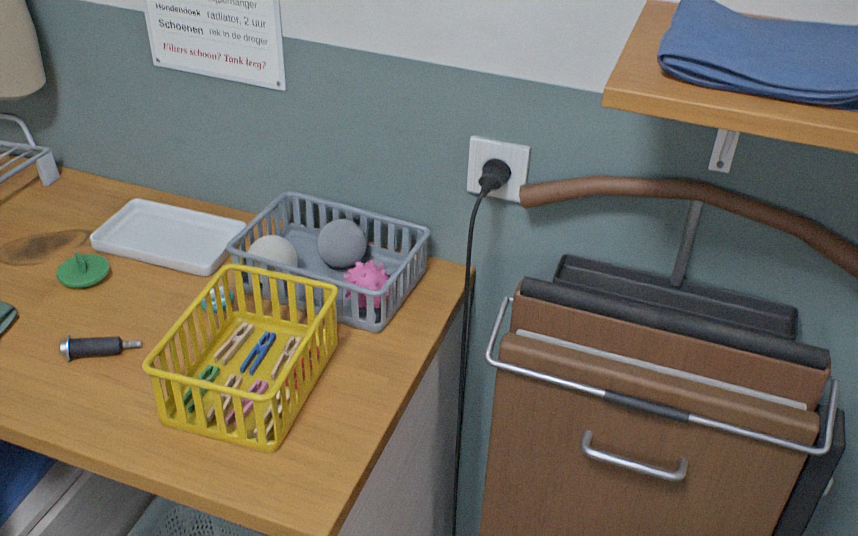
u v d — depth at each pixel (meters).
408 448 1.105
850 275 1.027
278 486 0.904
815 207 0.994
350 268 1.211
